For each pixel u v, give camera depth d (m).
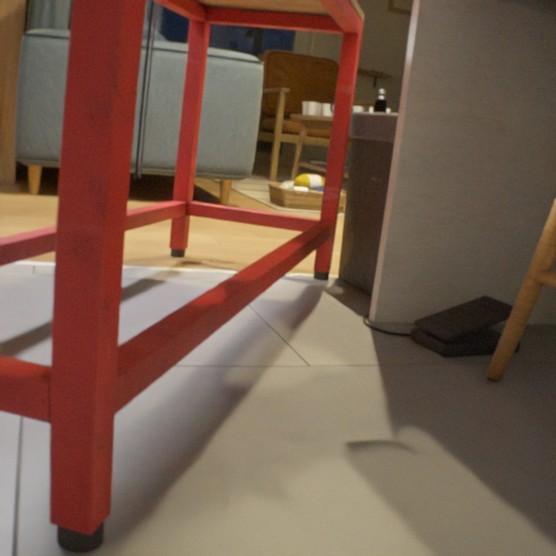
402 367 1.026
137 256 1.595
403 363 1.045
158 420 0.749
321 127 3.617
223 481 0.635
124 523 0.546
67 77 0.423
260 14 1.479
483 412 0.879
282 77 4.605
